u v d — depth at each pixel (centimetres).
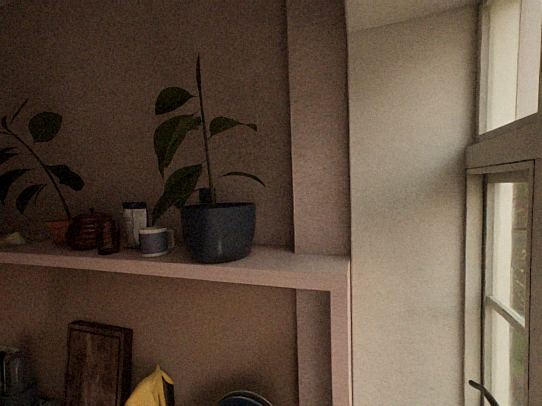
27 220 130.3
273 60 85.0
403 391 68.1
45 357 133.5
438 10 58.3
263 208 90.3
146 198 106.0
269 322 92.5
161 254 79.5
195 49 93.6
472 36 57.6
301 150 74.5
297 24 72.0
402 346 67.3
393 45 62.4
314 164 73.7
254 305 93.8
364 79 65.0
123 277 112.7
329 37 69.7
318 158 73.2
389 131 64.2
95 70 108.9
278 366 92.8
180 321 104.9
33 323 134.4
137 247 91.9
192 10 92.7
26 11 118.4
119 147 108.3
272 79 85.6
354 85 65.9
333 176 72.3
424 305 64.9
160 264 73.0
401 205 64.7
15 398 116.0
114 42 104.7
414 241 64.4
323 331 76.7
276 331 91.9
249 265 67.1
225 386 100.6
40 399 135.2
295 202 76.3
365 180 66.9
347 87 69.3
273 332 92.3
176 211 101.8
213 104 93.1
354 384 72.0
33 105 122.2
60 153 119.4
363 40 64.4
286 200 87.5
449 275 62.6
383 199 65.9
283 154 86.5
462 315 62.5
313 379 78.9
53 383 133.1
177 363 107.2
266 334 93.3
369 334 69.7
